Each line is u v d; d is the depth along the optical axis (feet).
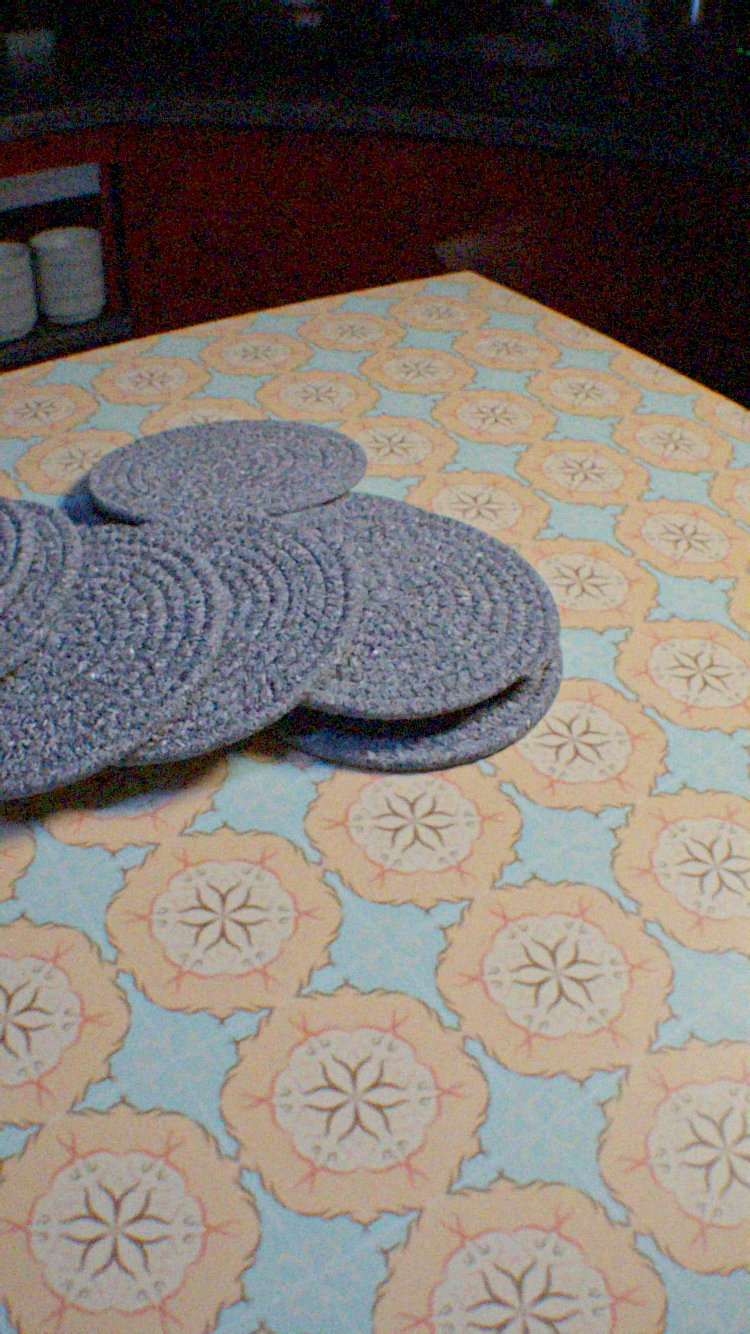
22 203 5.212
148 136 5.274
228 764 1.538
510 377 2.627
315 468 2.039
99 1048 1.169
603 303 5.487
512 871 1.401
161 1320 0.928
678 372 5.664
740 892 1.377
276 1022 1.210
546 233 5.286
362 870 1.395
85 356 2.665
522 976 1.271
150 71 5.926
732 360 5.547
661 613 1.864
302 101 4.997
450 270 5.529
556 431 2.400
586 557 1.993
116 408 2.424
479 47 6.292
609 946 1.308
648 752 1.586
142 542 1.712
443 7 14.879
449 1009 1.232
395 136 5.078
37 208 6.193
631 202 5.080
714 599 1.905
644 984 1.263
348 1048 1.187
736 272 5.209
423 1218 1.027
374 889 1.371
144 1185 1.042
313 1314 0.942
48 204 6.220
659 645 1.791
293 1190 1.048
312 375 2.588
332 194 5.350
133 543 1.719
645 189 5.018
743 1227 1.012
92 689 1.470
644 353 5.632
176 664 1.471
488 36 6.518
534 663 1.598
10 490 2.123
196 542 1.752
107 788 1.491
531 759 1.567
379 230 5.445
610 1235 1.011
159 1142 1.083
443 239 5.416
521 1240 1.008
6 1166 1.045
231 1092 1.136
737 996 1.248
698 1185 1.054
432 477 2.205
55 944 1.279
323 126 5.015
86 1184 1.037
